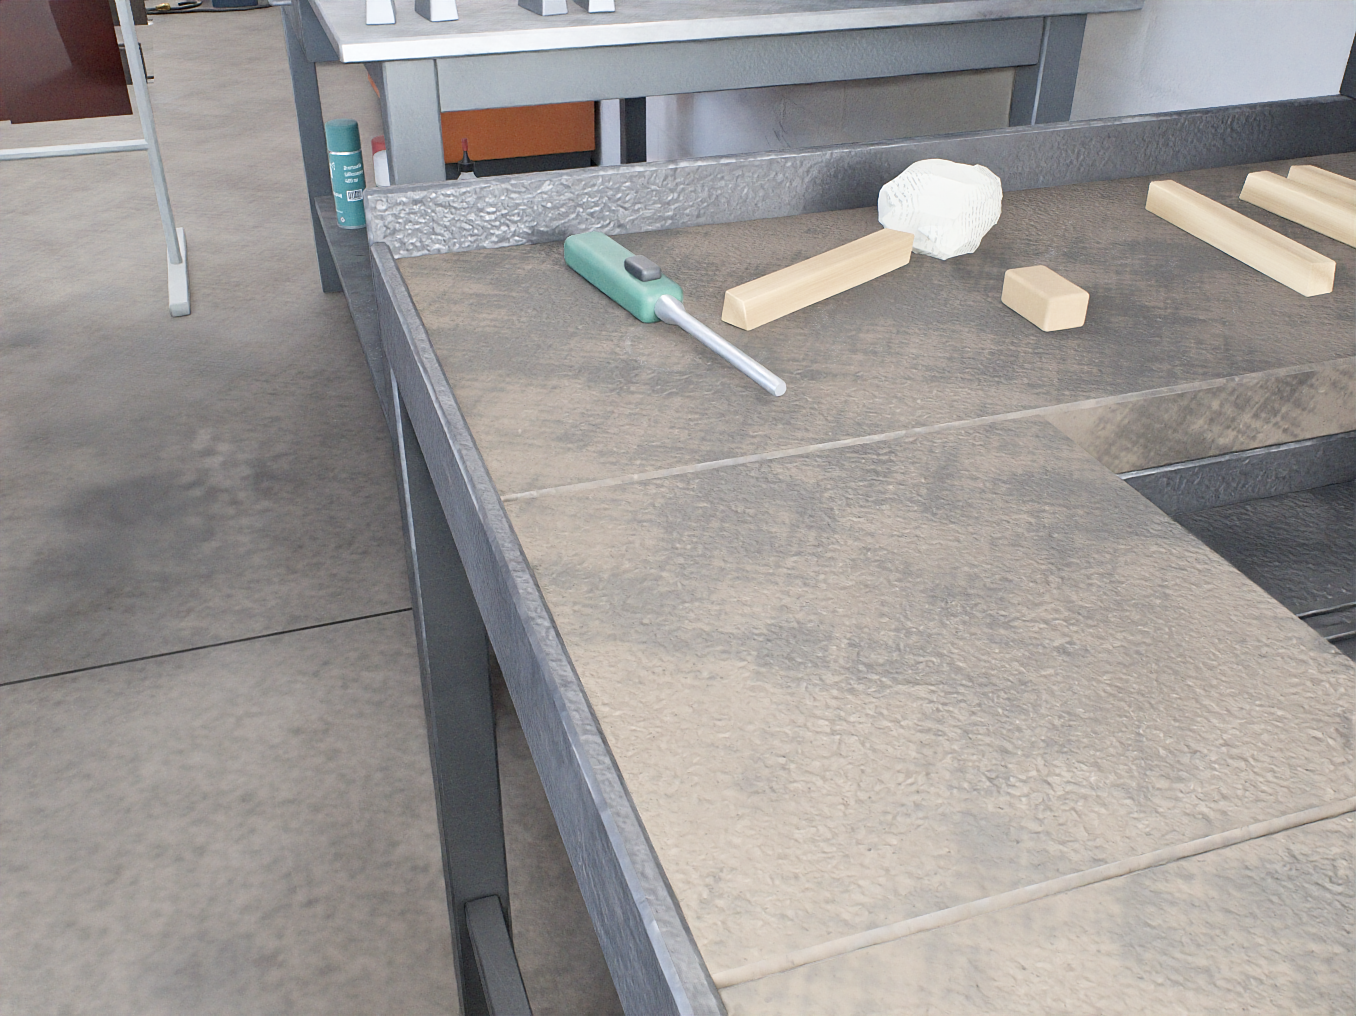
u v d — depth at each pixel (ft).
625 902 1.300
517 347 2.426
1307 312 2.586
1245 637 1.672
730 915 1.279
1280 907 1.294
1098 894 1.306
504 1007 3.387
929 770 1.457
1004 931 1.265
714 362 2.375
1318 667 1.620
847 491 1.981
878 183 3.123
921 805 1.410
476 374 2.326
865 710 1.544
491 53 3.910
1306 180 3.163
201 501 6.992
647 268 2.514
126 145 9.214
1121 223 3.037
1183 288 2.692
